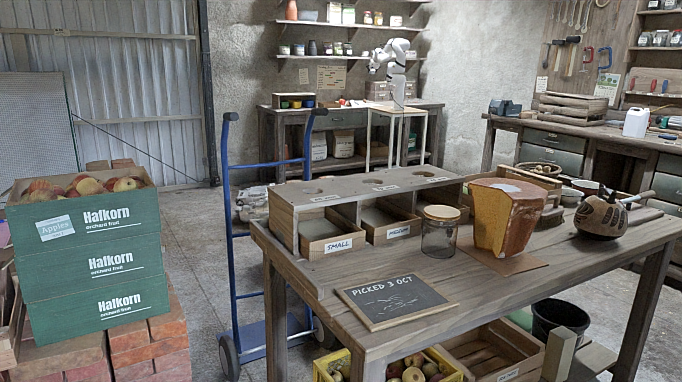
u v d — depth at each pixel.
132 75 3.765
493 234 1.243
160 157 4.080
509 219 1.138
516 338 1.733
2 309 1.303
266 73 4.306
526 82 4.024
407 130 4.726
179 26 3.846
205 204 3.873
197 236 3.216
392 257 1.226
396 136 5.388
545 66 3.783
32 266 1.272
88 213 1.304
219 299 2.421
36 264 1.276
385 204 1.516
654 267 1.616
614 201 1.310
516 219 1.158
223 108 4.187
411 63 5.046
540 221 1.474
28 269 1.269
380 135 5.142
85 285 1.363
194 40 3.942
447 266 1.183
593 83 3.466
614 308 2.438
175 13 3.800
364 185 1.372
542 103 3.306
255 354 1.982
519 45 4.033
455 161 4.953
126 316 1.457
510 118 3.438
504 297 1.041
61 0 3.367
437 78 5.018
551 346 1.639
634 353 1.722
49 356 1.305
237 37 4.064
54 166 2.173
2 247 1.726
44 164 2.150
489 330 1.860
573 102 3.096
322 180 1.412
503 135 4.329
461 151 4.851
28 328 1.429
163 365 1.516
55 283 1.317
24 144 2.083
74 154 2.203
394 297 1.014
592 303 2.482
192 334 2.121
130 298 1.447
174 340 1.508
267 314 1.449
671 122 2.876
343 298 1.002
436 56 4.983
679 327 2.281
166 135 4.052
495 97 4.349
